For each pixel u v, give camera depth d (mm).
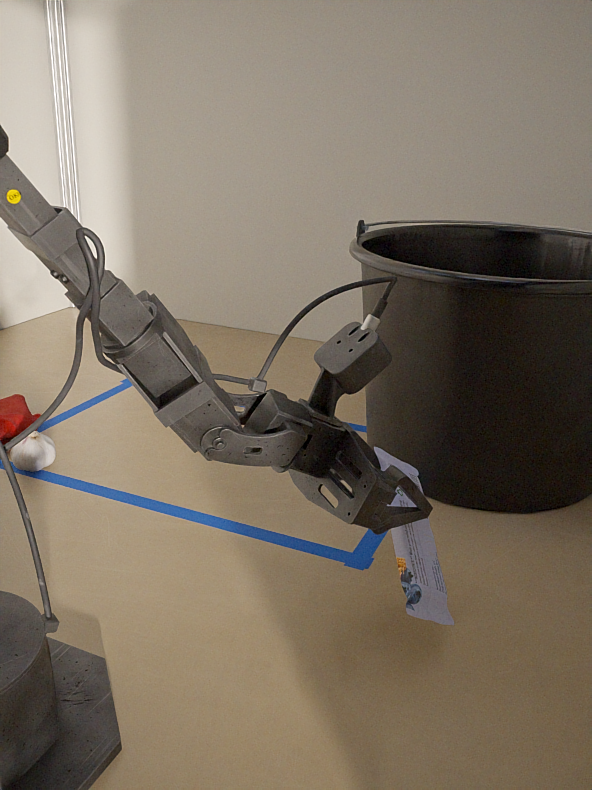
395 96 1193
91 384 1153
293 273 1372
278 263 1378
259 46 1258
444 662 590
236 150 1339
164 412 501
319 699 550
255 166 1334
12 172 392
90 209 1514
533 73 1100
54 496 823
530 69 1100
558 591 681
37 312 1499
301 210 1325
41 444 867
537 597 672
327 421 574
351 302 1343
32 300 1480
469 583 690
